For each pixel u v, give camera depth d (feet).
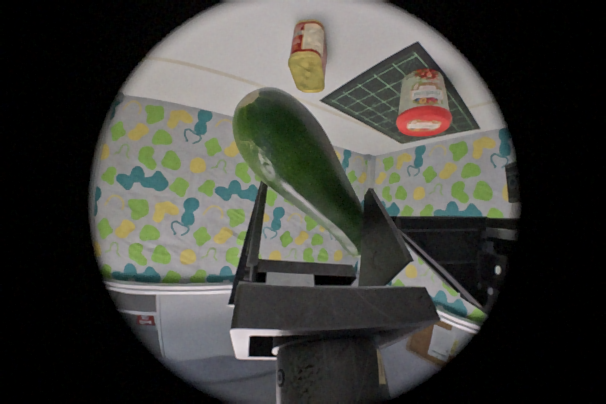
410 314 0.266
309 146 0.316
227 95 1.797
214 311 3.480
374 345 0.273
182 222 2.048
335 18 0.894
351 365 0.231
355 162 3.168
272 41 1.104
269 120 0.276
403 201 2.681
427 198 2.358
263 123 0.277
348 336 0.264
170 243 1.990
